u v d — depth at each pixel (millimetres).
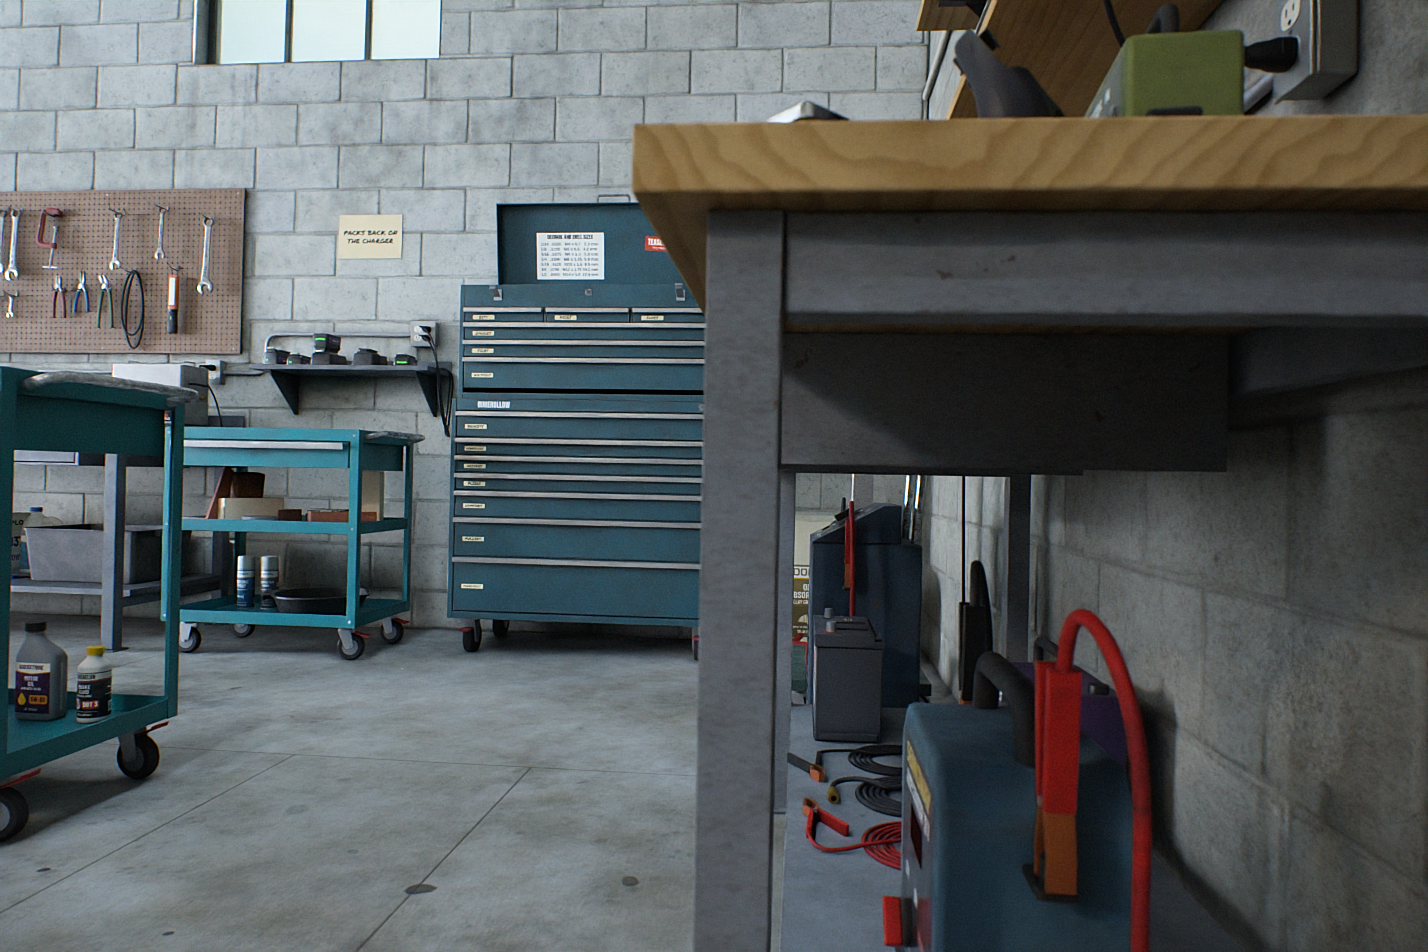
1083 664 1625
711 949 518
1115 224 507
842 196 495
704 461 522
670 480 3363
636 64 3979
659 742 2377
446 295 4047
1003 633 1891
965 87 1366
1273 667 966
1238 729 1040
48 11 4241
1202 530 1146
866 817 1285
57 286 4158
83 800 1863
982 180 479
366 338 4078
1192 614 1171
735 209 523
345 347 4087
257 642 3629
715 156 493
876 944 930
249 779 2018
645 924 1402
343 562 4077
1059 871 612
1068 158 476
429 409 4049
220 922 1375
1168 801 1232
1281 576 954
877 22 3886
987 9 1214
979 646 936
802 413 947
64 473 4206
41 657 1971
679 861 1637
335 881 1524
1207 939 951
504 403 3450
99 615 4185
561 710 2681
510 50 4033
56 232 4156
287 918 1393
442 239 4051
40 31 4243
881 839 1207
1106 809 668
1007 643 1864
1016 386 928
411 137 4070
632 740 2390
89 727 1811
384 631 3666
